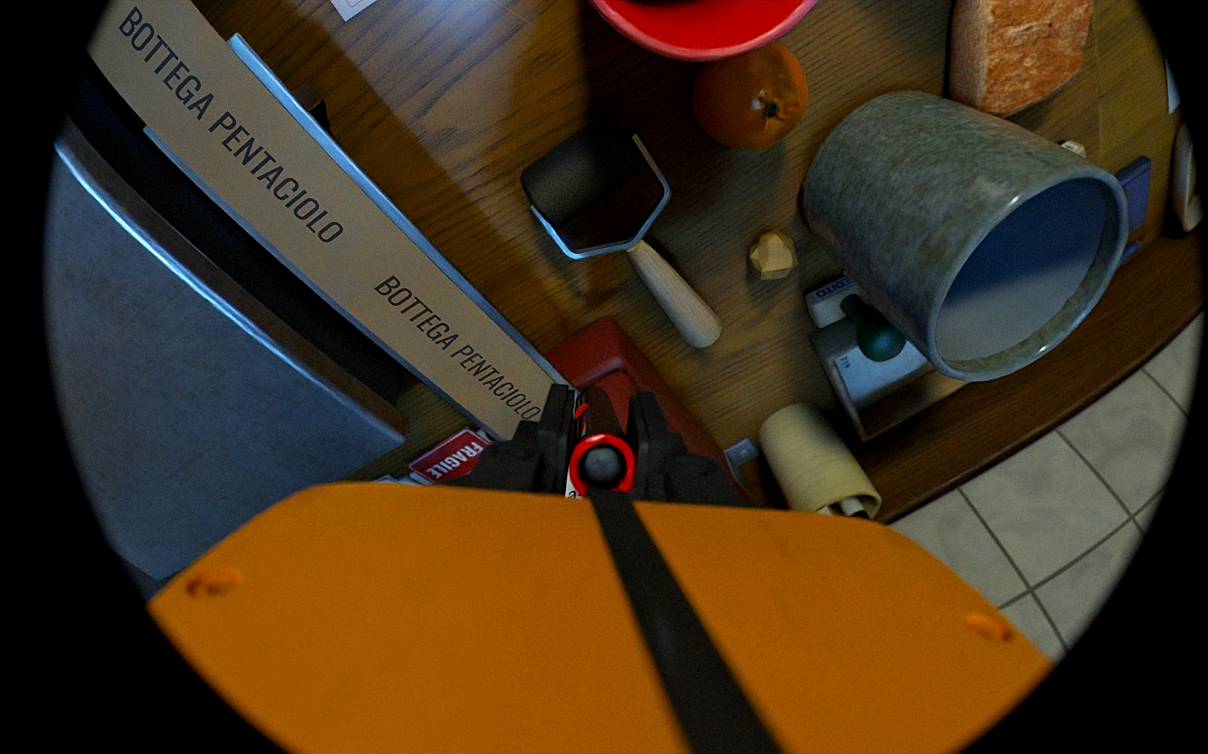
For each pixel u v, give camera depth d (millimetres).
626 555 54
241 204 197
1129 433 353
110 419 242
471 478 91
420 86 256
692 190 316
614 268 337
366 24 235
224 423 257
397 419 290
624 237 325
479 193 293
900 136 243
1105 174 185
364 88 251
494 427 290
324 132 190
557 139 284
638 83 275
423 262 226
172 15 155
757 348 402
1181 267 395
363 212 209
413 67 250
